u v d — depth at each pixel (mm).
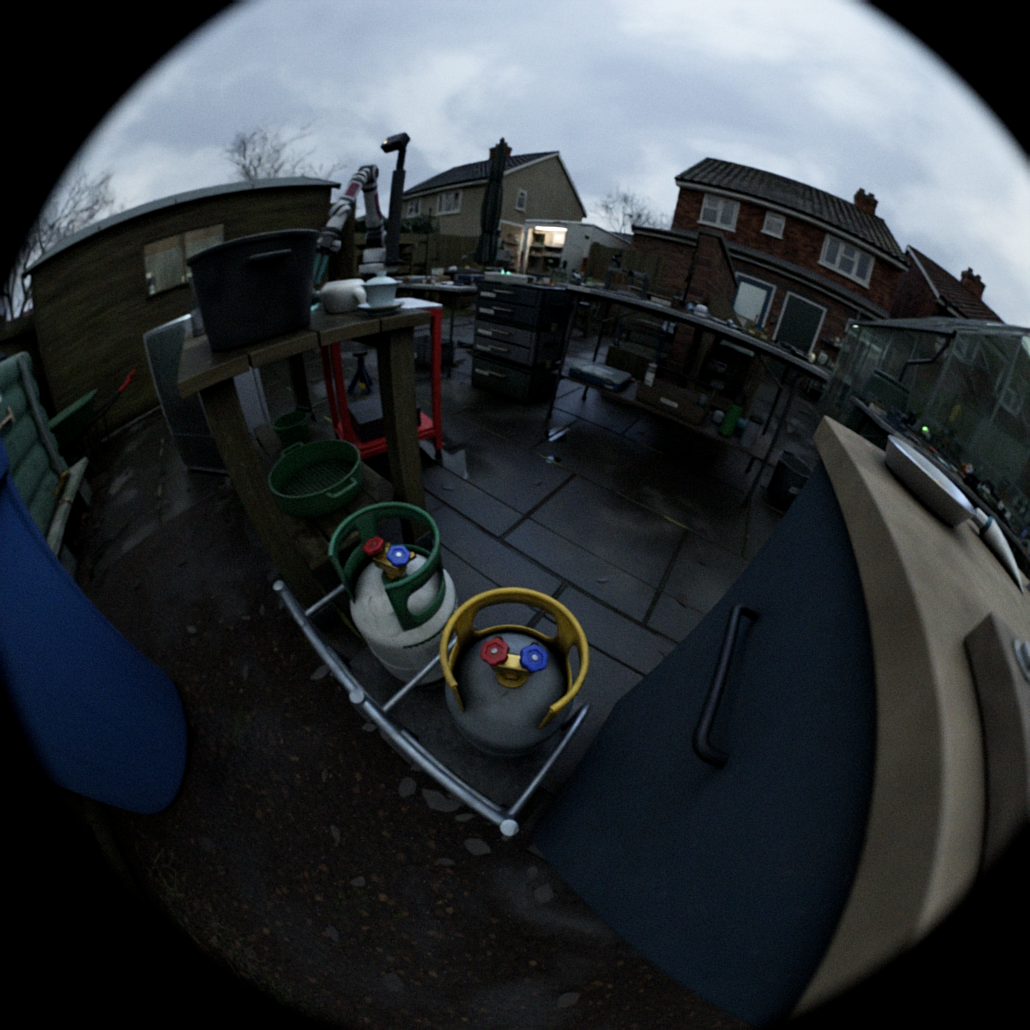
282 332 434
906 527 102
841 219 4980
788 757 95
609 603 1052
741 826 83
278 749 464
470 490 1408
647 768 245
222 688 510
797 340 5584
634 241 6492
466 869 374
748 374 2933
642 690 514
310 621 542
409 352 683
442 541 1154
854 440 204
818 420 3637
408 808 469
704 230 1568
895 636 68
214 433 362
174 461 1146
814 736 89
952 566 82
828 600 145
